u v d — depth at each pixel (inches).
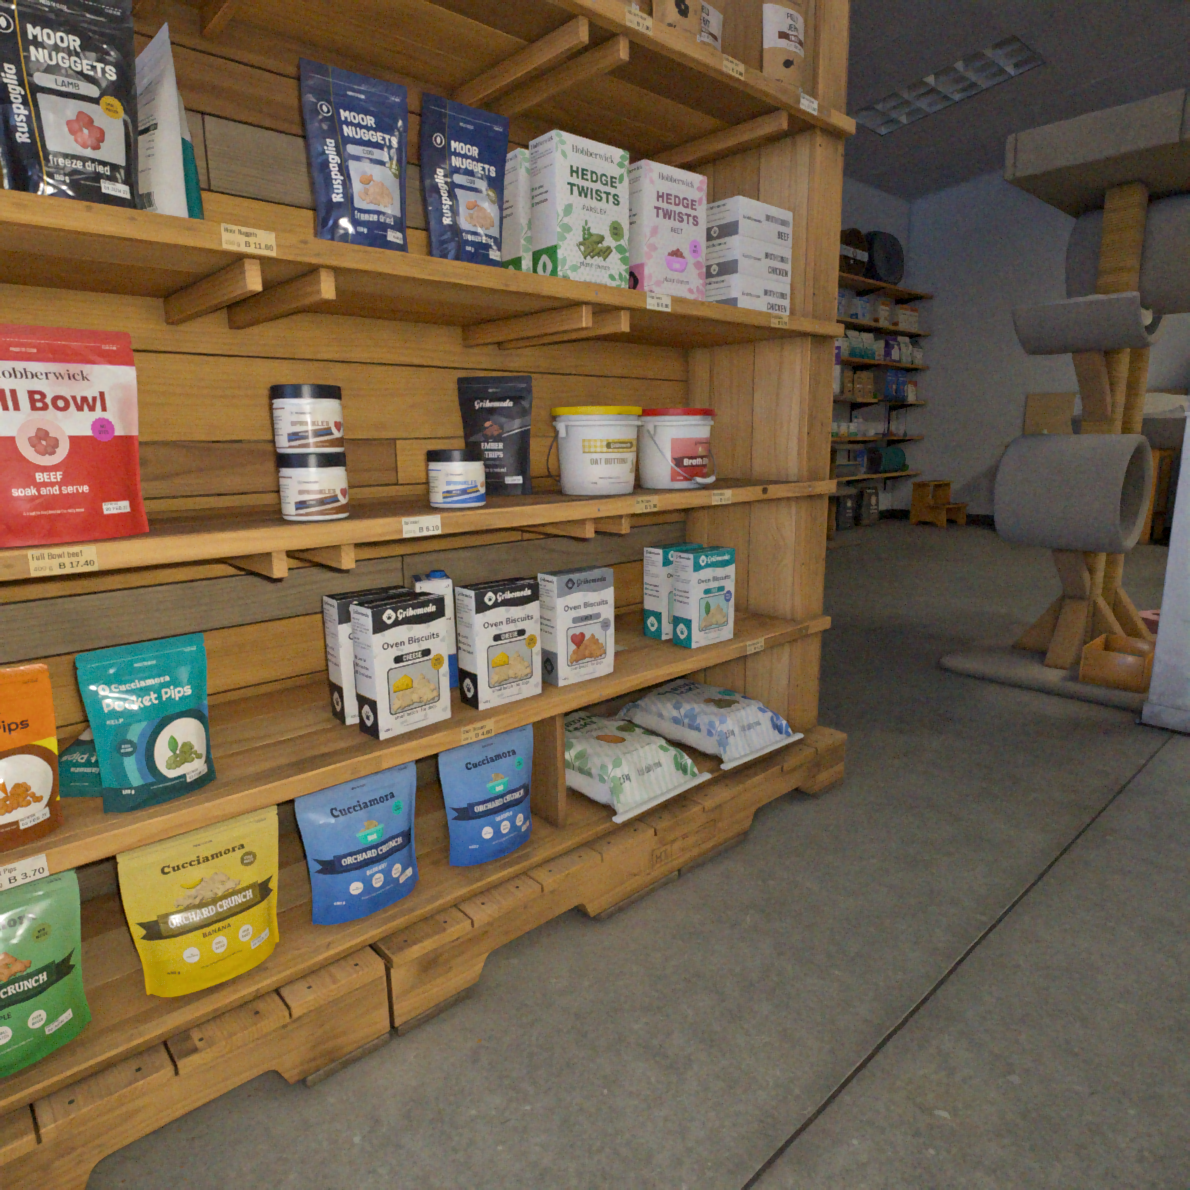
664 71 55.79
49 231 32.01
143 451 48.22
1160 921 56.21
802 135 67.43
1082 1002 48.34
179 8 46.14
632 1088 42.43
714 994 49.53
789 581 75.04
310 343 54.17
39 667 34.56
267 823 43.45
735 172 72.95
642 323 61.18
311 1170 37.78
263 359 52.20
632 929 56.17
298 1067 42.12
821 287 69.82
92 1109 35.18
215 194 48.83
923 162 263.24
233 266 38.23
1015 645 120.41
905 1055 44.43
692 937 55.19
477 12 47.69
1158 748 86.83
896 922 56.58
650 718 75.39
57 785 36.21
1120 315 91.93
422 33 50.10
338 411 42.25
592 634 57.27
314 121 39.99
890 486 319.52
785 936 55.18
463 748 52.65
